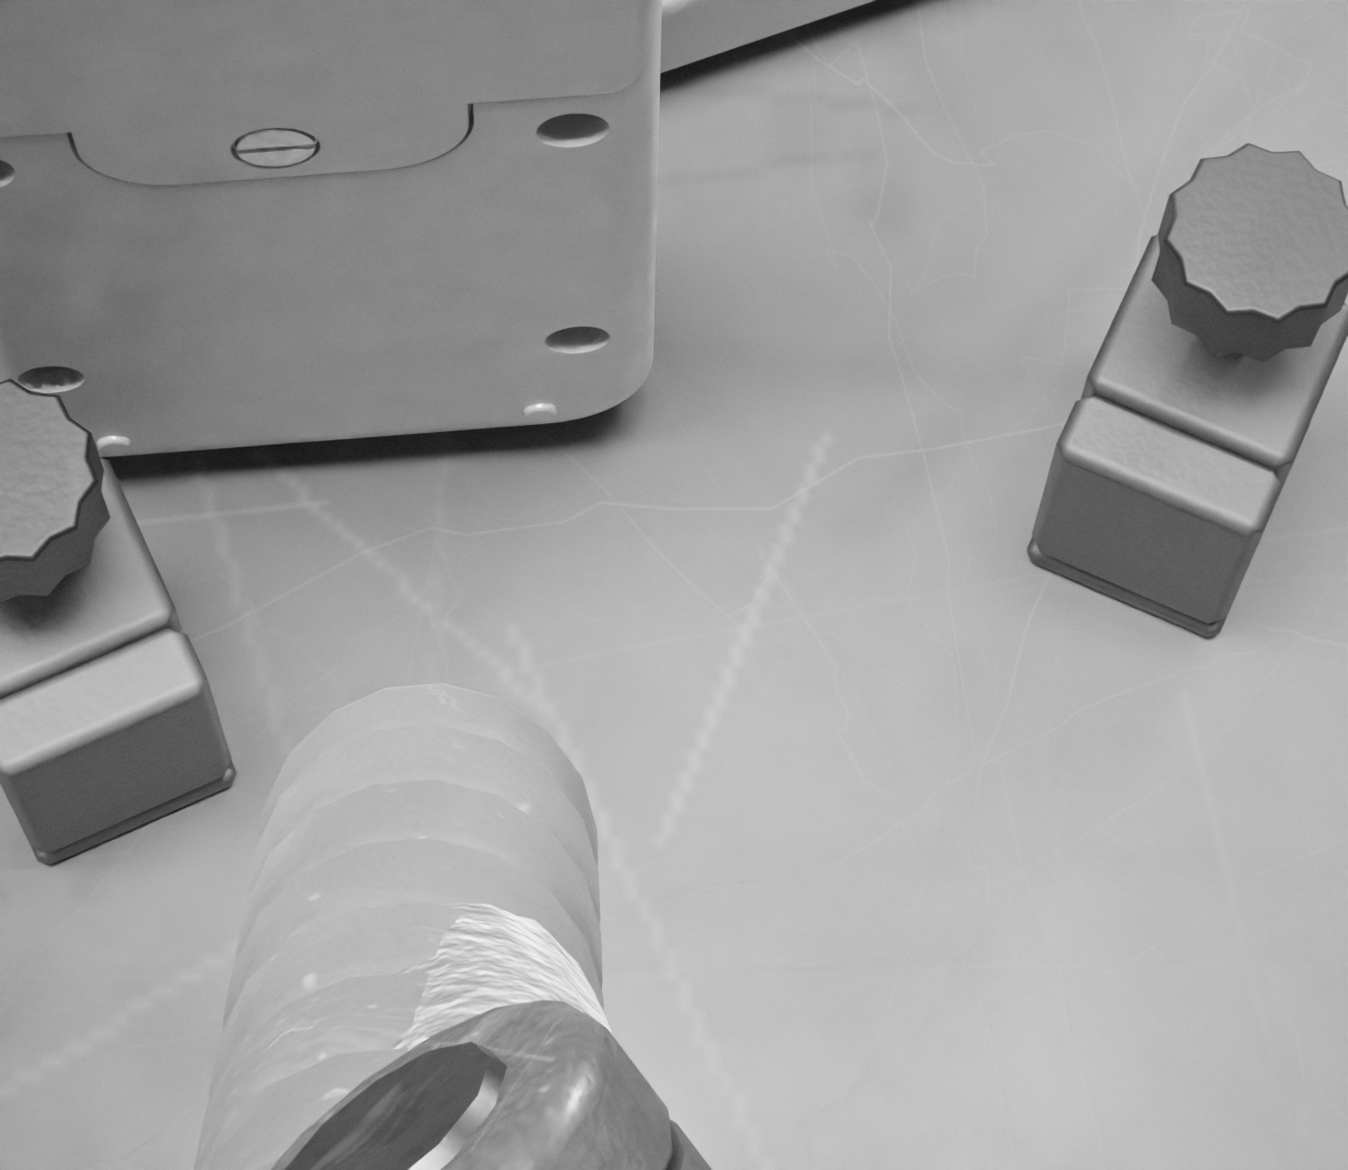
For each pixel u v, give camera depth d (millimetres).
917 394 405
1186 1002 381
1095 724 392
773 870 385
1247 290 351
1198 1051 379
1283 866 386
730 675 393
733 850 386
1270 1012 381
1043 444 403
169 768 374
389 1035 122
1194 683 393
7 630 362
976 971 382
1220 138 417
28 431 344
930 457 402
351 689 392
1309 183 356
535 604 396
